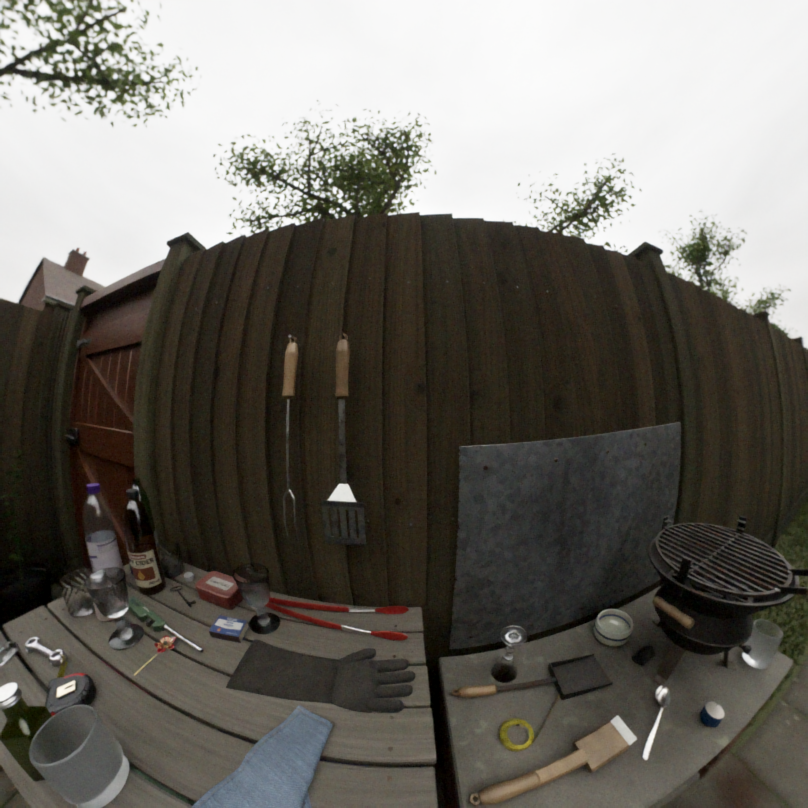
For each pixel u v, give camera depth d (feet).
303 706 0.545
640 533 1.571
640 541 1.560
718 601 0.457
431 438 1.770
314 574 1.625
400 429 1.760
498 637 1.456
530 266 1.946
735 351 1.970
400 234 1.946
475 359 1.835
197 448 1.704
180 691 0.381
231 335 1.815
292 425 1.730
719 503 1.666
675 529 1.212
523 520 1.601
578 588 1.514
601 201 7.554
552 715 0.650
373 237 1.928
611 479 1.638
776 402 1.891
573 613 1.476
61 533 1.367
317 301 1.868
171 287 1.847
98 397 1.882
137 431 1.607
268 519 1.634
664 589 0.960
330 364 1.788
